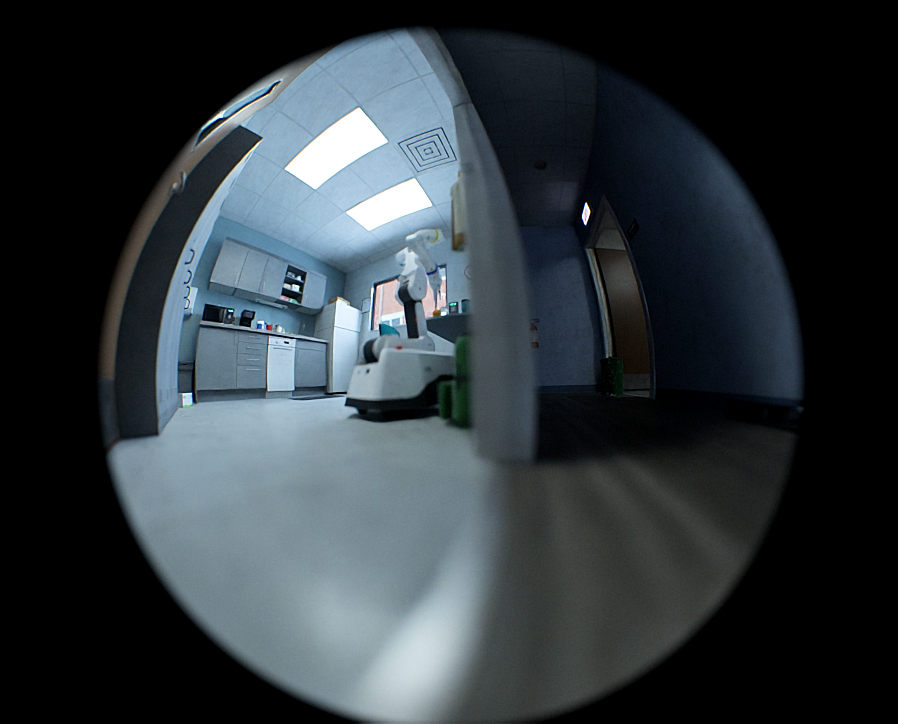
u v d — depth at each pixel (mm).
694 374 620
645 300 1094
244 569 63
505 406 433
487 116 723
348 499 274
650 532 115
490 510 256
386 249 3163
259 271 1703
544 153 1084
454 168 1491
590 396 1748
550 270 2456
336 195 1624
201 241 381
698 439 268
